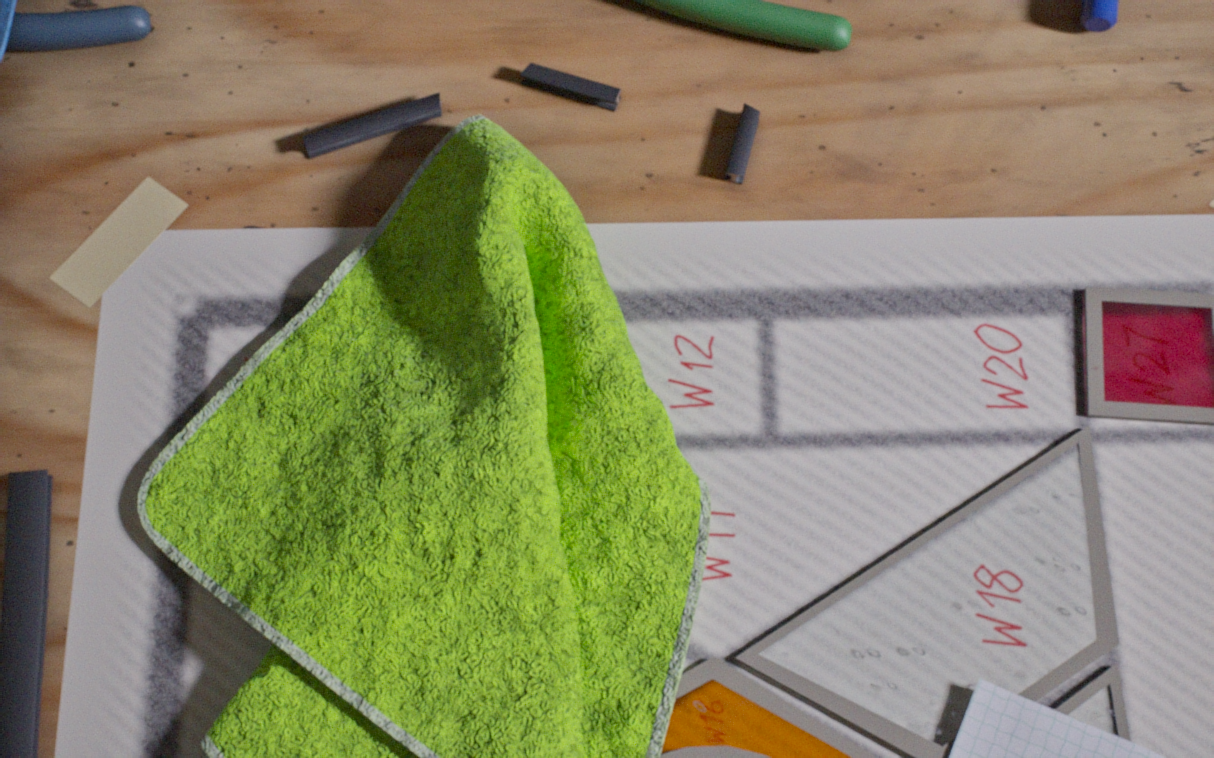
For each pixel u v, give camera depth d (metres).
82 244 0.634
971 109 0.652
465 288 0.599
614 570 0.582
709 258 0.630
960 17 0.666
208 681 0.576
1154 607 0.583
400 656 0.564
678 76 0.658
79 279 0.629
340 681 0.559
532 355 0.584
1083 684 0.573
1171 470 0.600
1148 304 0.623
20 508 0.591
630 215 0.637
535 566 0.570
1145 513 0.594
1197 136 0.647
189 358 0.617
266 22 0.668
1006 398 0.610
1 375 0.616
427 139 0.649
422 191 0.625
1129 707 0.571
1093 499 0.593
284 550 0.579
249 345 0.619
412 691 0.561
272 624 0.564
